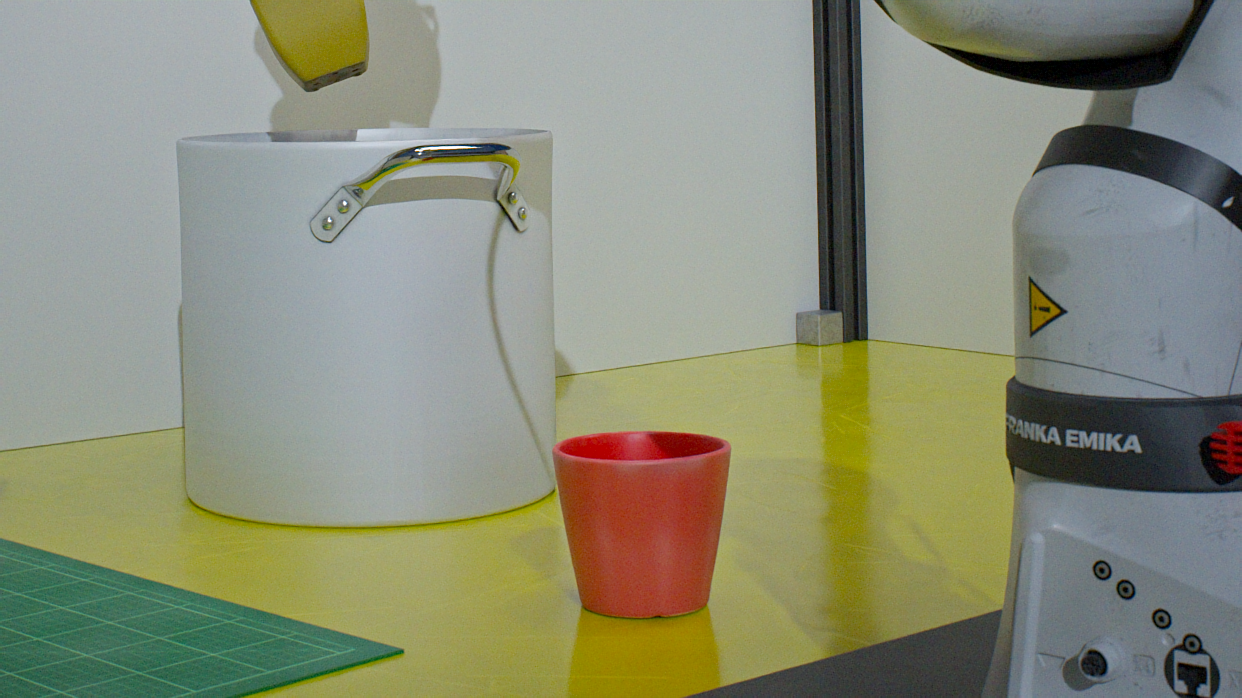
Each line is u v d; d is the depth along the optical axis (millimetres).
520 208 1562
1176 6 866
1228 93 881
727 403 2019
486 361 1537
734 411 1972
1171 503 841
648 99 2304
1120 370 859
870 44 2444
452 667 1152
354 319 1506
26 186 1857
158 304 1932
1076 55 879
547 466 1596
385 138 1792
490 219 1544
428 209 1517
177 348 1943
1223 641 812
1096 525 856
